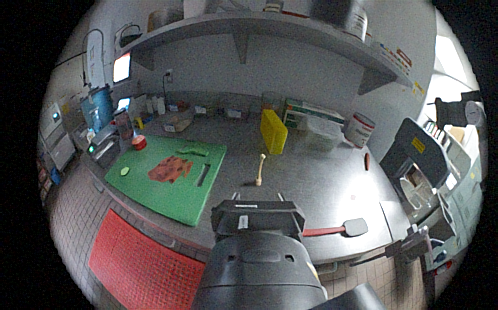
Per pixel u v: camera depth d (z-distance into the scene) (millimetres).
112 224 596
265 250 62
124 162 301
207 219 263
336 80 613
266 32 447
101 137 303
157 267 554
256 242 70
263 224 115
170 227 221
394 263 615
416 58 273
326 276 722
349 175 450
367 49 266
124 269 350
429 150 296
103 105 407
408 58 318
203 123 595
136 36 287
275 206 146
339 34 265
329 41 351
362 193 381
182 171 340
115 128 376
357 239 247
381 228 263
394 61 258
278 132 419
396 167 586
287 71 634
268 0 243
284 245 70
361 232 253
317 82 646
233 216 126
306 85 669
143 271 460
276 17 266
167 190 281
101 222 517
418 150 385
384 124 705
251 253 59
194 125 571
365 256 815
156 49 518
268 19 275
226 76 682
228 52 585
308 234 258
